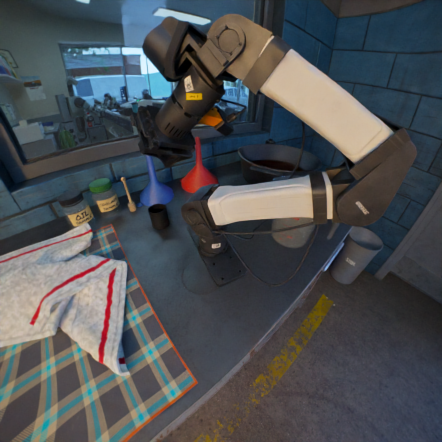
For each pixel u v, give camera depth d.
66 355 0.212
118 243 0.410
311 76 0.170
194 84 0.207
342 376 0.798
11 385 0.176
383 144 0.164
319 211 0.243
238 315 0.292
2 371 0.186
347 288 1.265
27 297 0.247
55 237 0.405
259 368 0.856
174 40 0.182
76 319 0.247
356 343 0.938
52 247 0.371
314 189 0.233
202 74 0.205
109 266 0.329
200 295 0.319
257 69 0.175
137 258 0.380
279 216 0.284
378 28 0.761
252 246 0.427
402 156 0.164
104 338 0.232
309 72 0.169
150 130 0.251
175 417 0.174
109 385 0.192
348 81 1.015
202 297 0.316
